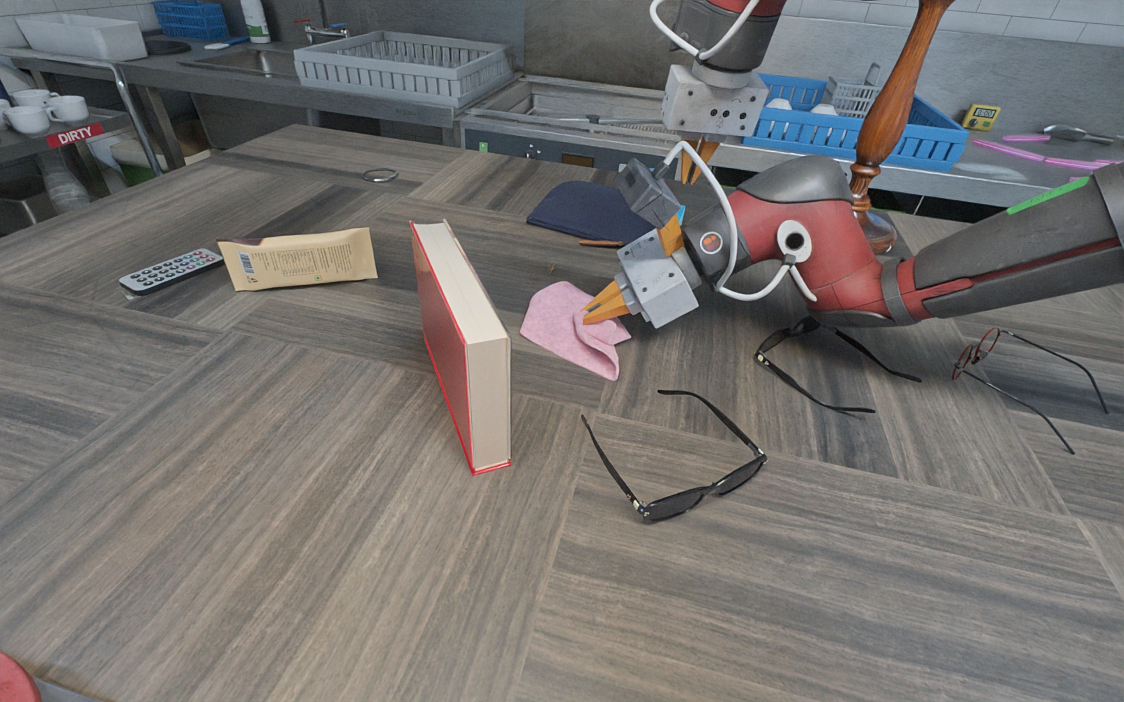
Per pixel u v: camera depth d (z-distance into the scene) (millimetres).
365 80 1506
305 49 1531
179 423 507
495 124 1406
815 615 398
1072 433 576
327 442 500
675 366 625
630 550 431
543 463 497
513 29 1894
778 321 716
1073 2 1520
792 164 564
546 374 599
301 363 587
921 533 462
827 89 1593
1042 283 440
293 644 359
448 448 504
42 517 421
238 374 567
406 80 1477
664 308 601
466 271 478
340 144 1176
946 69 1663
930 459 532
